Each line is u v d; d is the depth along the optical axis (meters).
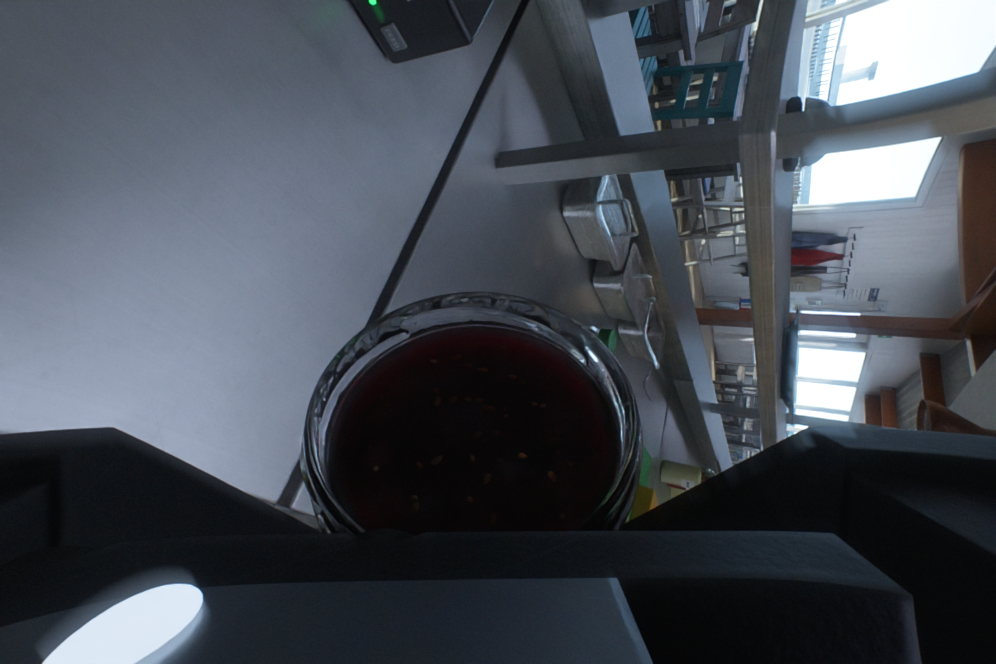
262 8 0.358
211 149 0.332
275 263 0.375
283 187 0.377
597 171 0.581
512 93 0.655
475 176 0.592
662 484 1.544
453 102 0.549
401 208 0.487
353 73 0.429
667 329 1.342
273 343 0.377
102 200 0.285
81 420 0.283
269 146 0.366
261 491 0.376
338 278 0.425
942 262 5.787
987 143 4.592
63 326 0.274
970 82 0.428
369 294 0.456
